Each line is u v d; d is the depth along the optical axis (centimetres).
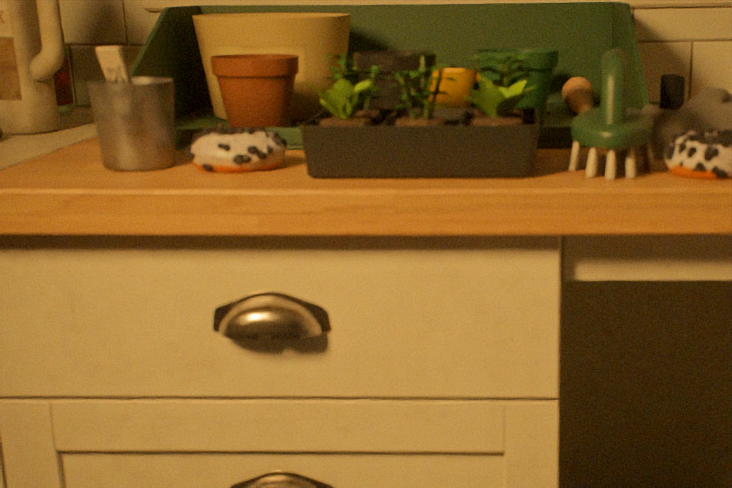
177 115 132.3
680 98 120.1
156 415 98.3
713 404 160.3
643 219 88.5
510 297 93.9
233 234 90.3
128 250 94.0
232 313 93.7
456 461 99.4
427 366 96.0
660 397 160.3
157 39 125.1
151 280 94.7
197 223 90.1
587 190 88.1
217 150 95.7
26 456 99.9
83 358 97.0
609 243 94.3
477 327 94.8
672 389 159.9
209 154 96.0
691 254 94.3
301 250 93.4
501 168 92.3
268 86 112.0
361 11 142.1
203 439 98.8
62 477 101.1
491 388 96.3
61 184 91.8
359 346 95.7
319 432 98.2
